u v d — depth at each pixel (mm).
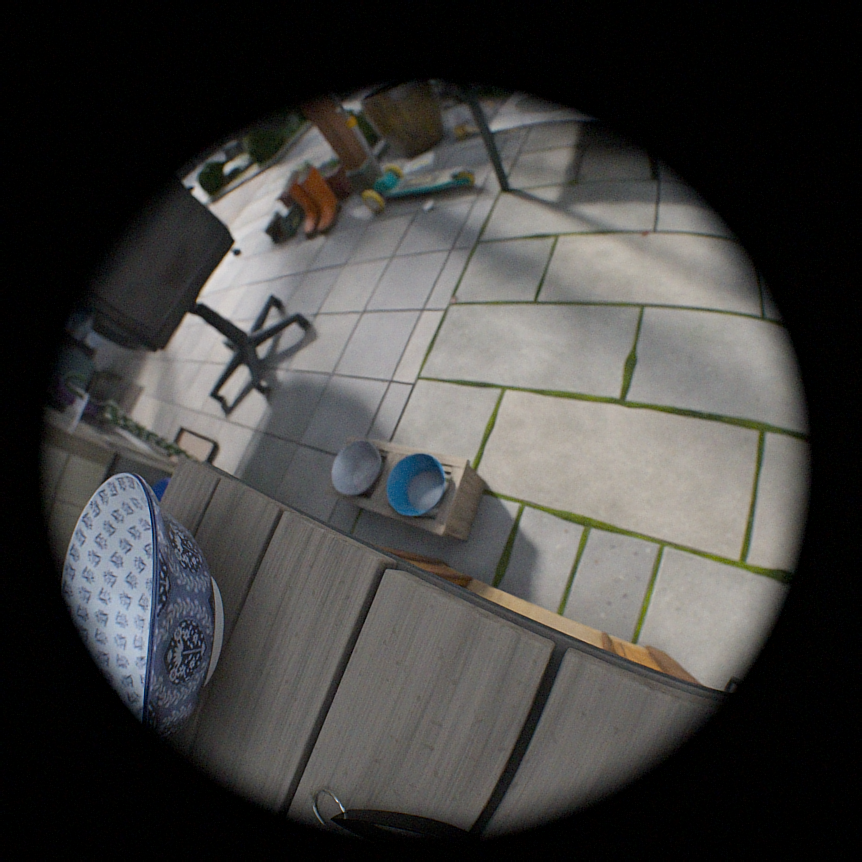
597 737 112
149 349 1055
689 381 706
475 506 817
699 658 534
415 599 165
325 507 1066
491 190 1269
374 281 1385
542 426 835
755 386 633
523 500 794
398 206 1543
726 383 666
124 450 1273
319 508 1076
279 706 177
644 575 629
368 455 893
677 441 681
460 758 130
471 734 132
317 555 202
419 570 193
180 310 1082
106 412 1099
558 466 783
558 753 115
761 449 595
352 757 149
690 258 794
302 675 178
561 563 709
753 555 547
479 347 1010
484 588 703
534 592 713
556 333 907
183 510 292
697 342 723
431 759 134
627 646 537
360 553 189
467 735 132
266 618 203
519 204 1164
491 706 133
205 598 185
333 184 1792
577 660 126
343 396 1211
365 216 1657
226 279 2303
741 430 626
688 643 552
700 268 773
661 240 852
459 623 151
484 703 134
